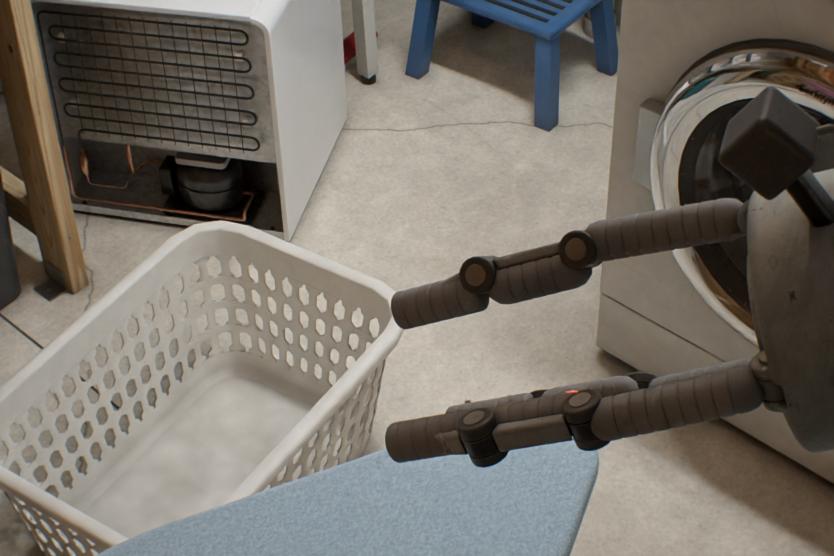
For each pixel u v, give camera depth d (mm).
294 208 2765
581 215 2817
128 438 2361
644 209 2255
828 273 485
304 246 2765
